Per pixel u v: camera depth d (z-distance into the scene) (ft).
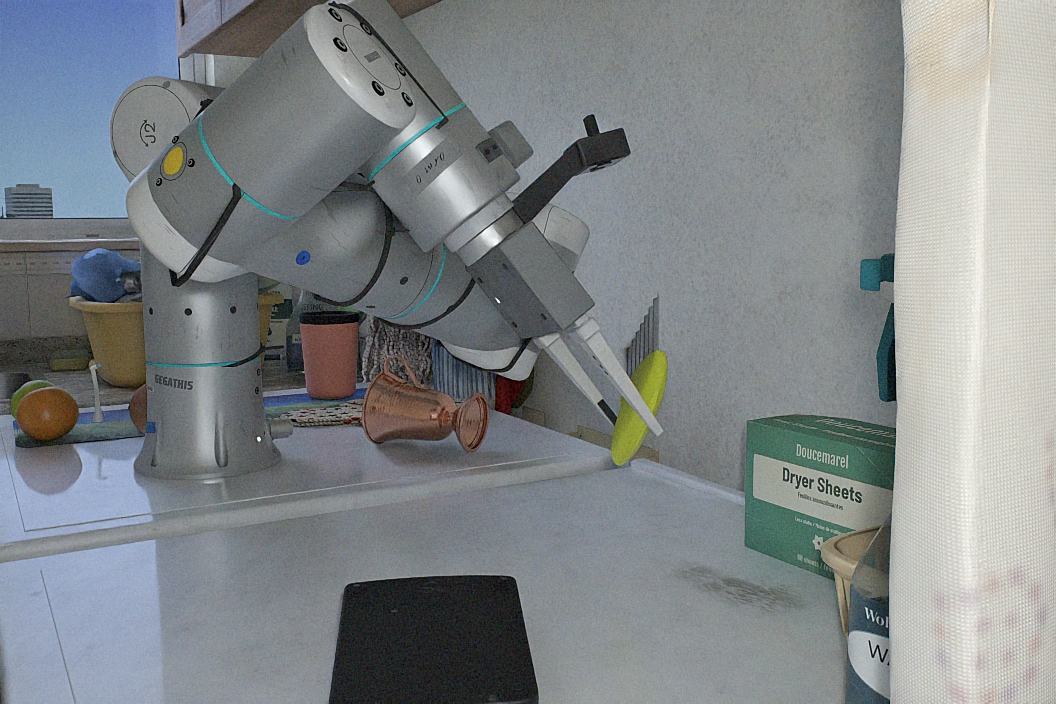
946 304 1.055
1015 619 1.061
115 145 3.501
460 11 5.902
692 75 4.121
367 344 5.857
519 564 2.716
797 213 3.660
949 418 1.050
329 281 2.625
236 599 2.480
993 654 1.045
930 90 1.088
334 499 3.341
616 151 2.697
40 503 3.271
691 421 4.272
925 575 1.095
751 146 3.846
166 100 3.417
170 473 3.562
